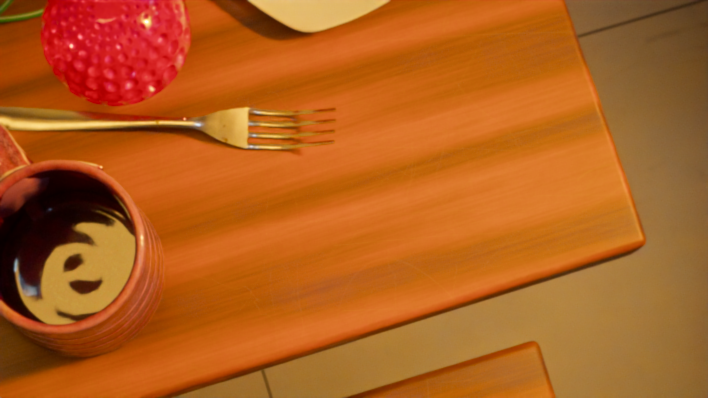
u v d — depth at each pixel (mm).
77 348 910
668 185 1727
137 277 853
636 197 1725
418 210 962
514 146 967
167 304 955
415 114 969
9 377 949
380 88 971
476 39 975
